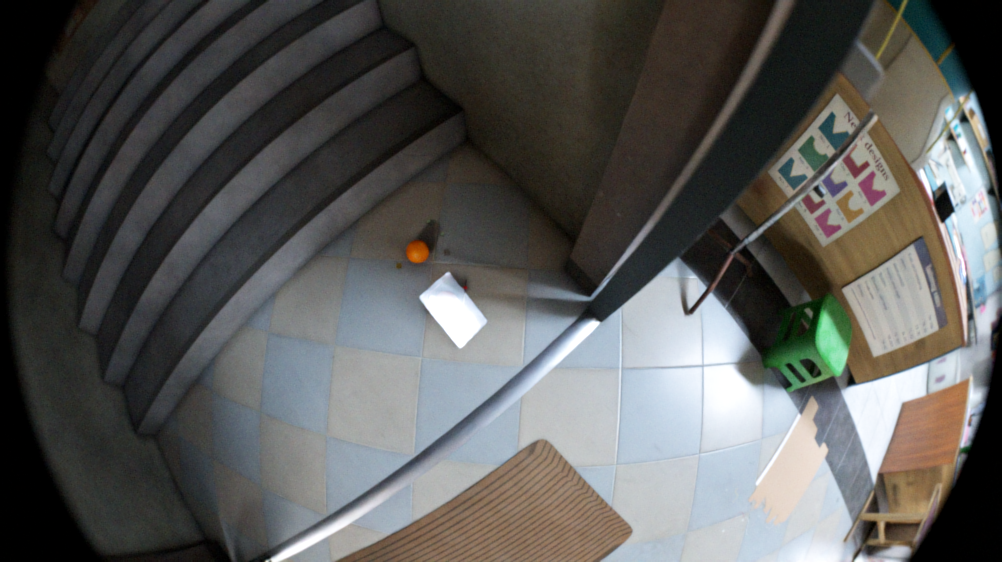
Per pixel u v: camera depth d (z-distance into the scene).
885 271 0.556
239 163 0.907
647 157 0.506
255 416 0.929
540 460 0.906
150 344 0.829
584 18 0.499
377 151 1.096
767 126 0.264
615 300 0.876
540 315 1.070
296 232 0.991
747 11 0.205
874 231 0.567
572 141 0.806
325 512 0.821
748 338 1.019
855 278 0.720
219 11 0.773
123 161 0.657
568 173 0.919
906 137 0.185
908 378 0.791
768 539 0.689
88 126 0.461
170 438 0.829
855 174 0.563
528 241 1.157
